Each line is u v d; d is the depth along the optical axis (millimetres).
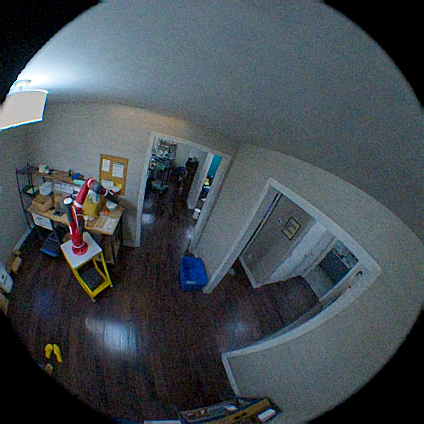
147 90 531
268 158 1350
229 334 1576
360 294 356
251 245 3042
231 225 1814
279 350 658
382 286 248
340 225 613
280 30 57
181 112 1078
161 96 628
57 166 1221
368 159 213
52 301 724
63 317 689
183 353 1141
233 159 2060
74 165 1358
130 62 214
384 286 236
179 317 1623
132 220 2146
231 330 1648
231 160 2061
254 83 244
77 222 823
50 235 1337
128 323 1224
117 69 251
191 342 1324
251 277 2768
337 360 227
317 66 90
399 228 235
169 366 909
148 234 2889
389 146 96
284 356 586
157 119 1477
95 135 1291
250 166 1639
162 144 6312
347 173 465
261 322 1877
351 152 269
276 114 380
